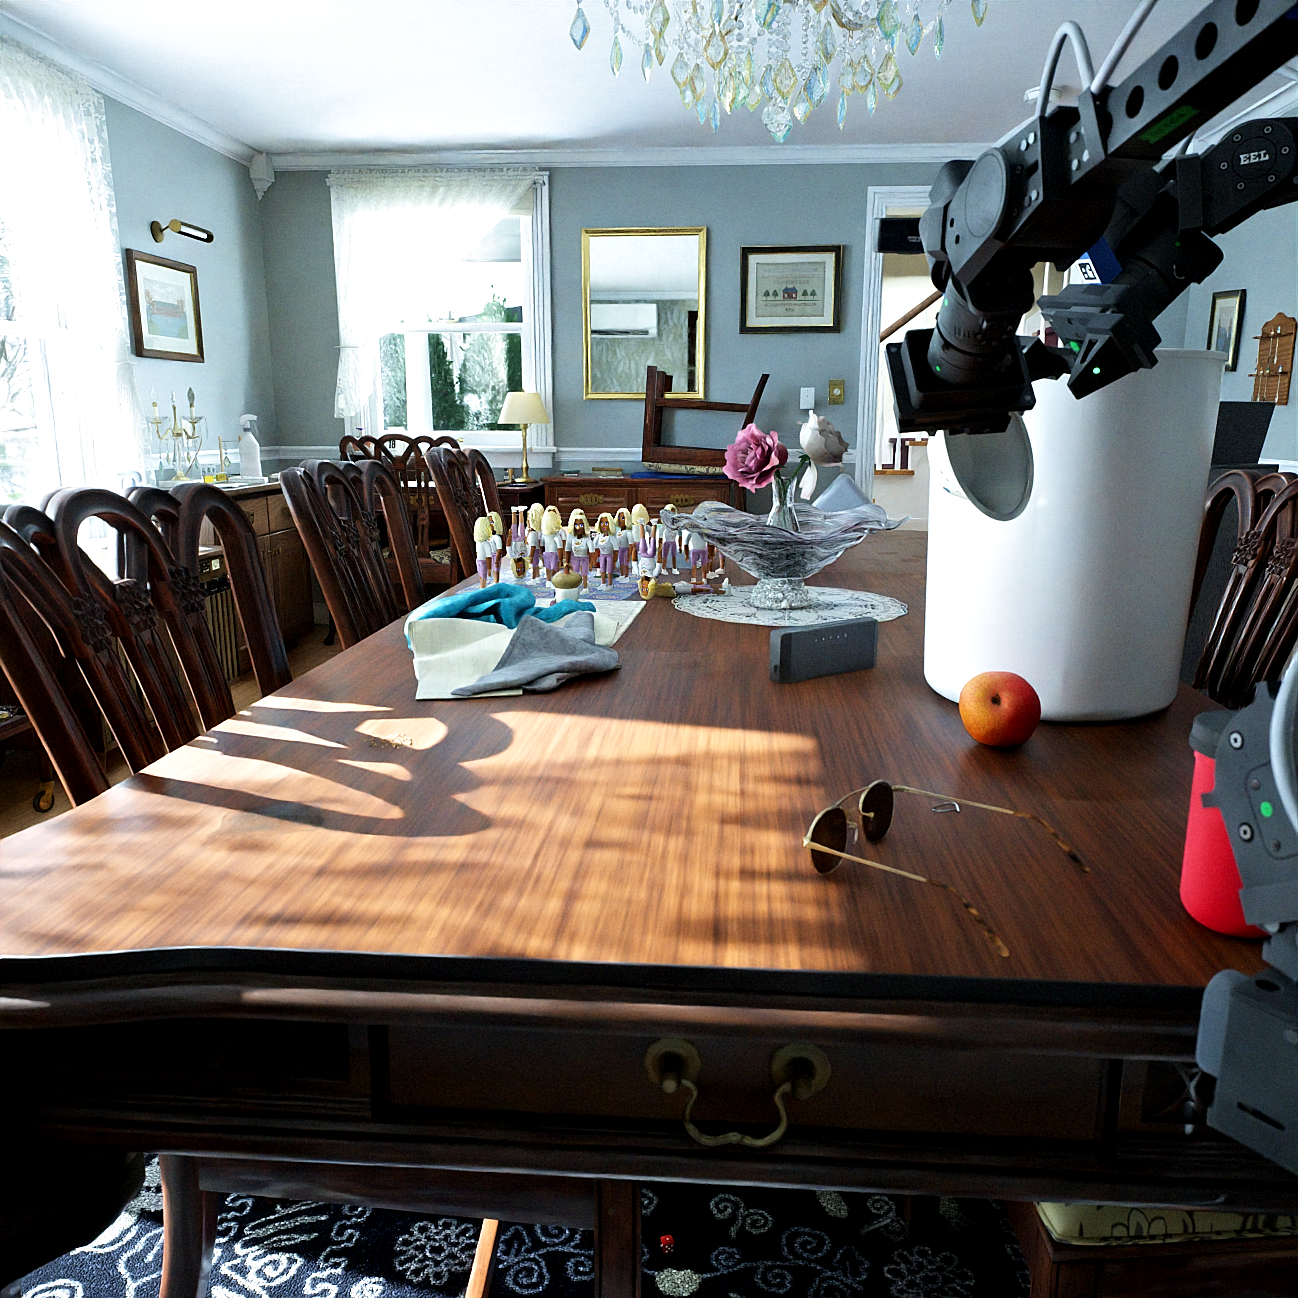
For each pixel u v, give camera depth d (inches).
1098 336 32.97
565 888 27.37
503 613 57.98
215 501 51.40
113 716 40.11
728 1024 23.09
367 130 182.77
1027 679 41.91
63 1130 26.09
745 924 25.46
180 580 47.28
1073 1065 24.12
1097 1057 22.83
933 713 43.68
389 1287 52.61
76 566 40.27
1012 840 30.58
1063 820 32.12
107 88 153.78
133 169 161.56
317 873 28.21
